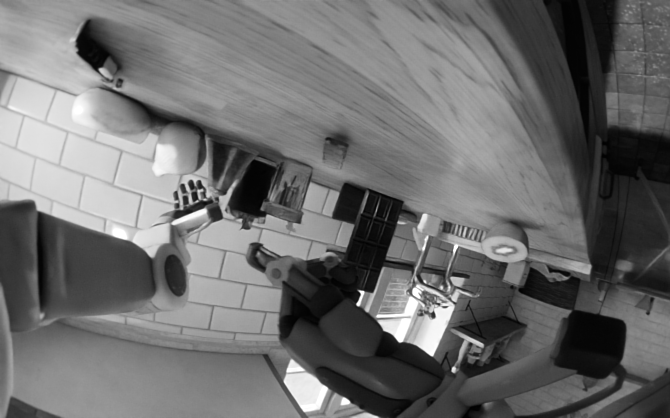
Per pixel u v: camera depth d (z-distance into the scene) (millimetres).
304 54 83
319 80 101
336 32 66
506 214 246
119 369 357
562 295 1412
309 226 727
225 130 301
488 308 1644
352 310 99
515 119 77
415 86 83
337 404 1156
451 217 460
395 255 950
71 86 238
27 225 51
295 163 388
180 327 546
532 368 55
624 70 660
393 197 458
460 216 399
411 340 1406
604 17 511
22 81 209
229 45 86
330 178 488
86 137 362
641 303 950
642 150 1024
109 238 118
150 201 477
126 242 136
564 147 79
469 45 53
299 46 78
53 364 225
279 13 61
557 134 73
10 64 119
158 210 490
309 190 708
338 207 470
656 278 1040
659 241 1082
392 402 81
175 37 83
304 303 103
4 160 214
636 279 1072
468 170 155
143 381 372
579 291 1546
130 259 135
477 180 168
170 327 529
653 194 1056
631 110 832
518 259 275
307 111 146
